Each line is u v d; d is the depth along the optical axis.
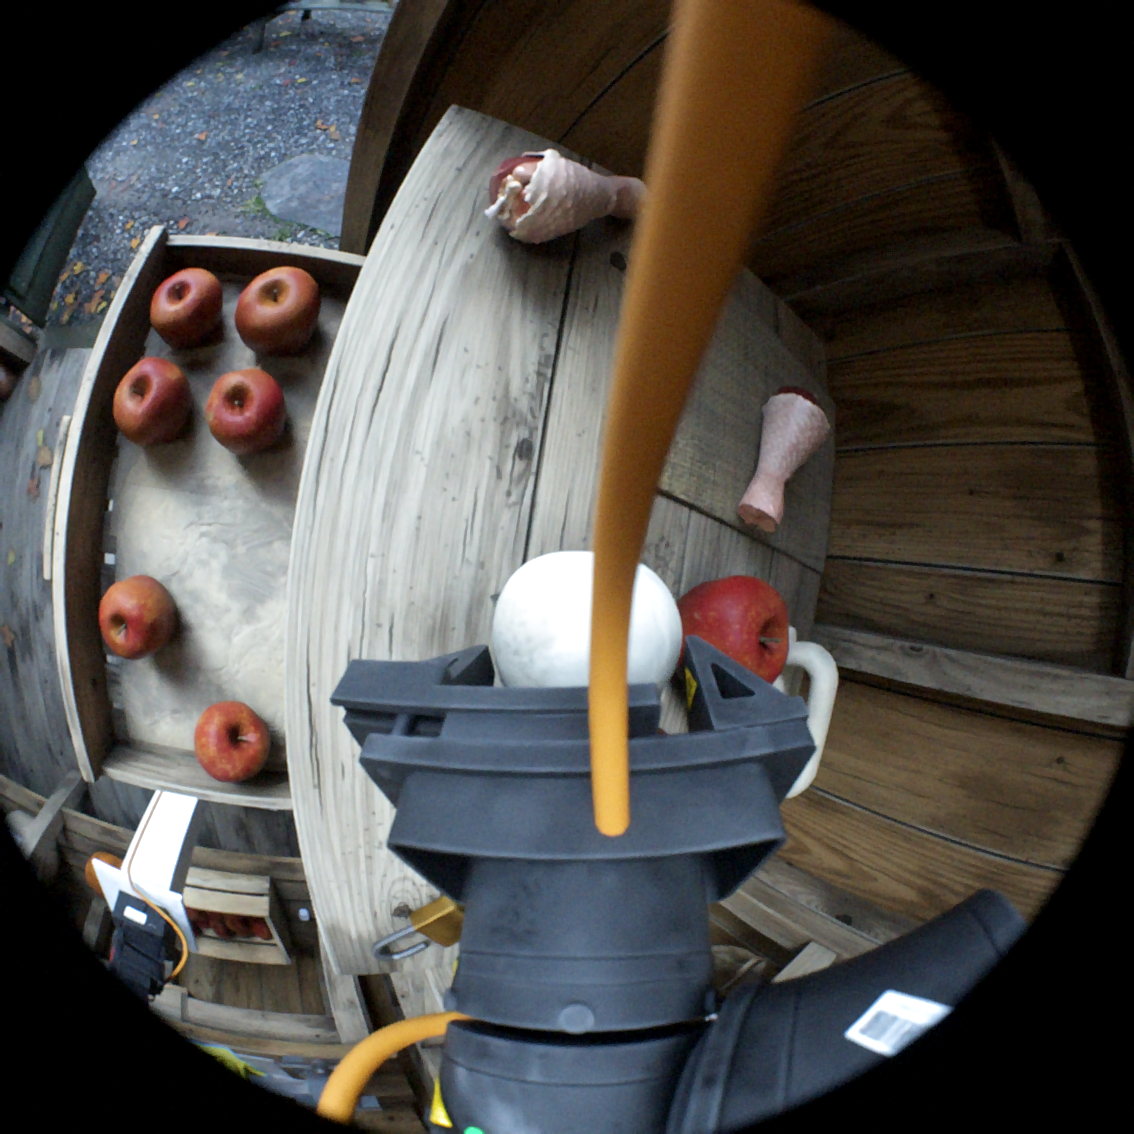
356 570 0.164
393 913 0.173
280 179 0.751
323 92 0.698
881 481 0.364
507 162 0.136
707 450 0.258
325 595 0.158
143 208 0.498
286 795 0.282
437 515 0.180
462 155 0.162
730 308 0.269
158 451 0.245
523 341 0.194
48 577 0.159
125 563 0.233
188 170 0.546
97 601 0.213
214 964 0.486
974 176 0.099
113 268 0.509
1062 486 0.159
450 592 0.186
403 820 0.069
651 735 0.094
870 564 0.371
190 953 0.466
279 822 0.928
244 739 0.249
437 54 0.152
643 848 0.061
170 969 0.322
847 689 0.371
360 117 0.187
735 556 0.286
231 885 0.605
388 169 0.289
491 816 0.070
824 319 0.424
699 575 0.266
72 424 0.152
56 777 0.458
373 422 0.163
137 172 0.403
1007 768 0.173
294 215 0.816
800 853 0.356
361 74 0.738
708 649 0.136
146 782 0.202
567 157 0.195
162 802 0.452
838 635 0.346
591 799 0.072
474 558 0.190
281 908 0.709
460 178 0.165
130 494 0.232
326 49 0.588
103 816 0.559
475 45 0.146
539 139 0.184
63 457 0.164
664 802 0.069
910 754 0.281
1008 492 0.222
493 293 0.183
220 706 0.254
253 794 0.263
